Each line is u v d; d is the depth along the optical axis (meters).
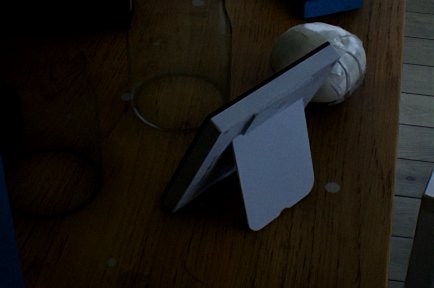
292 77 0.699
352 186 0.775
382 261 0.710
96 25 0.953
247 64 0.906
